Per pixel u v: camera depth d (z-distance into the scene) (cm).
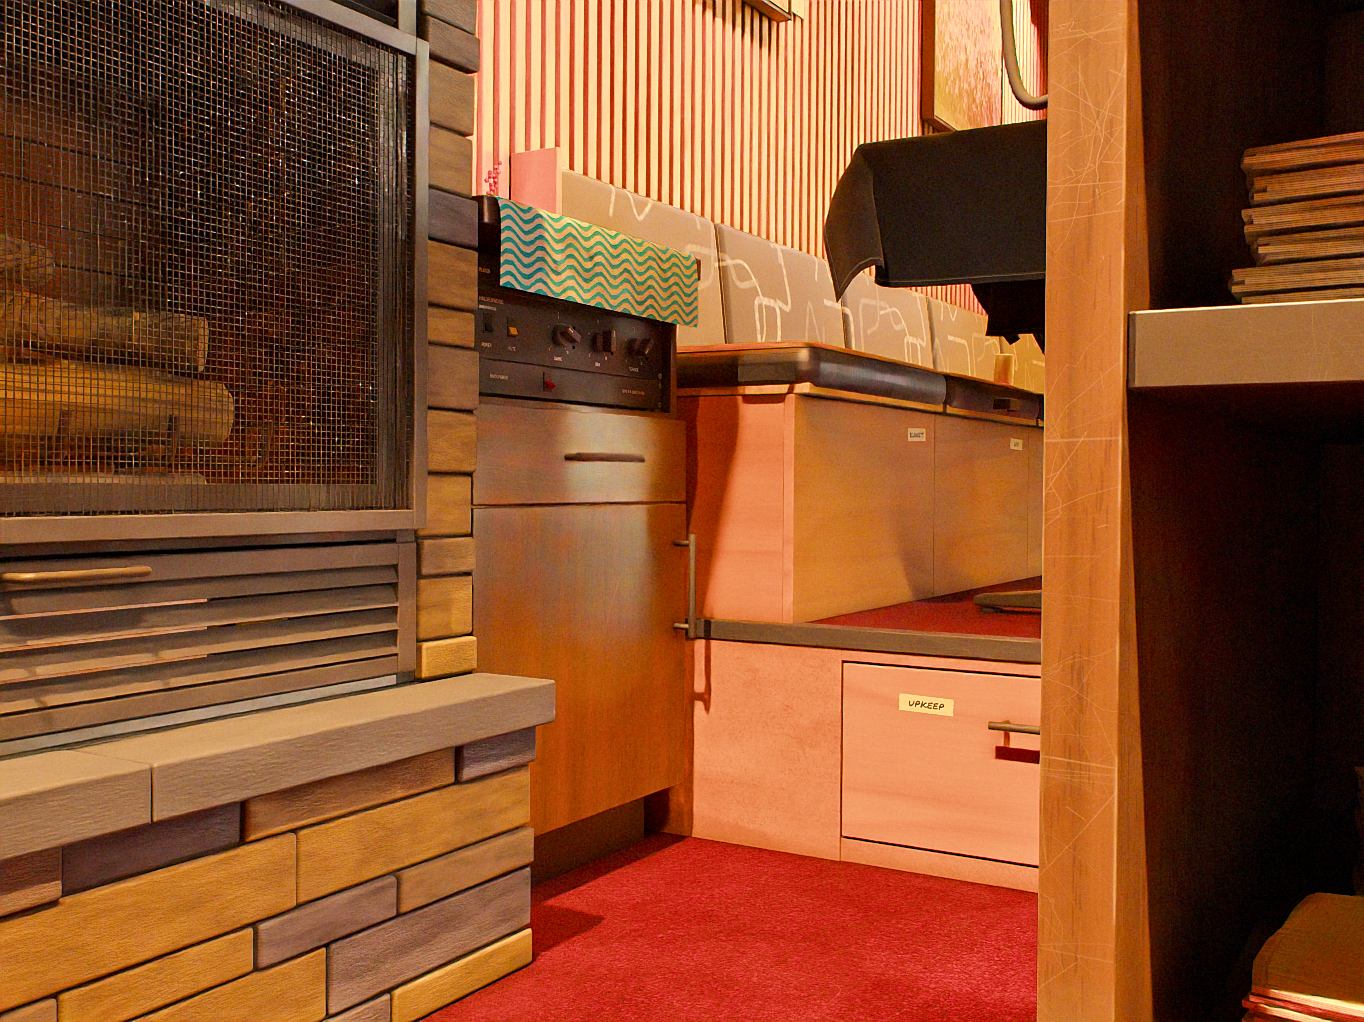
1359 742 82.4
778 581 208.7
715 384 215.0
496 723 146.1
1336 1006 38.4
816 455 214.2
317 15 135.0
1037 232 192.7
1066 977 37.9
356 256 141.0
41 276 141.1
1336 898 48.3
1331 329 34.6
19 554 111.3
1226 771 53.7
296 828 126.7
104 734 118.5
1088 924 37.6
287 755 120.3
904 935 168.6
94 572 111.8
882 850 198.4
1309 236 38.4
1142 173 38.7
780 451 208.3
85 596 115.7
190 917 115.3
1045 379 38.0
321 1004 129.0
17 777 102.8
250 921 121.0
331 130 137.8
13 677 109.6
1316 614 83.6
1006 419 294.0
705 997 147.9
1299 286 38.3
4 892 99.9
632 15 264.2
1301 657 76.7
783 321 306.5
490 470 166.7
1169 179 42.1
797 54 328.2
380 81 143.7
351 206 140.3
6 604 109.4
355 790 132.2
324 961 129.3
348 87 151.2
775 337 302.1
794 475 207.4
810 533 212.7
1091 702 37.4
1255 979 40.5
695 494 216.3
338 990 130.8
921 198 201.0
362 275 142.0
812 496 213.1
